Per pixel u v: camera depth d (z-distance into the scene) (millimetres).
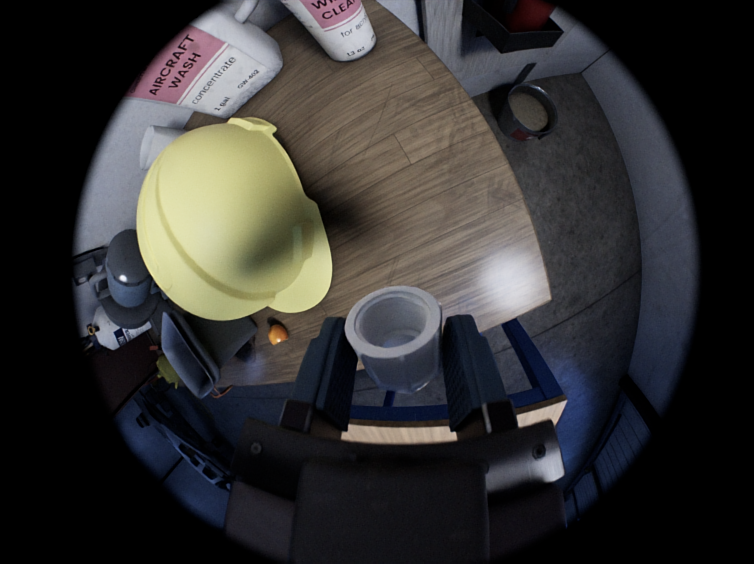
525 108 655
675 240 399
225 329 256
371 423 305
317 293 260
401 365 72
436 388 1424
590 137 708
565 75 600
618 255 859
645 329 798
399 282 244
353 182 221
